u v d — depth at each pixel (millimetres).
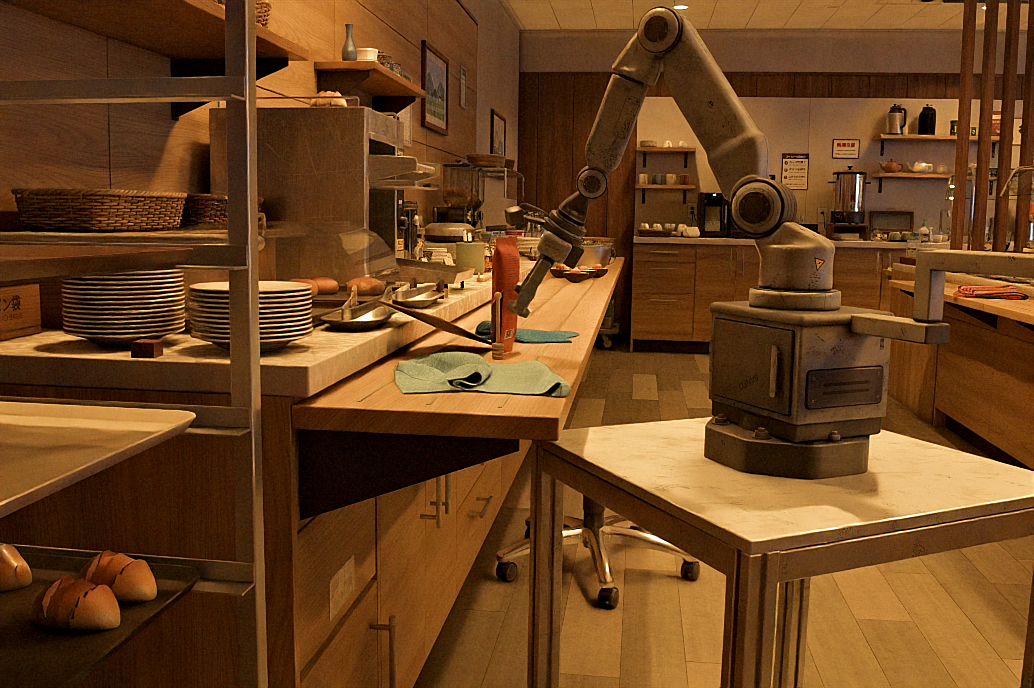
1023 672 1263
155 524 1209
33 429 957
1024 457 3706
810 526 1044
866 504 1128
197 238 1057
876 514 1089
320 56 3078
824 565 1044
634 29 7823
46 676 795
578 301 2683
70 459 843
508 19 7291
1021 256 992
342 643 1407
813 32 7644
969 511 1126
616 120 1425
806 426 1239
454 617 2469
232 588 1016
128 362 1187
